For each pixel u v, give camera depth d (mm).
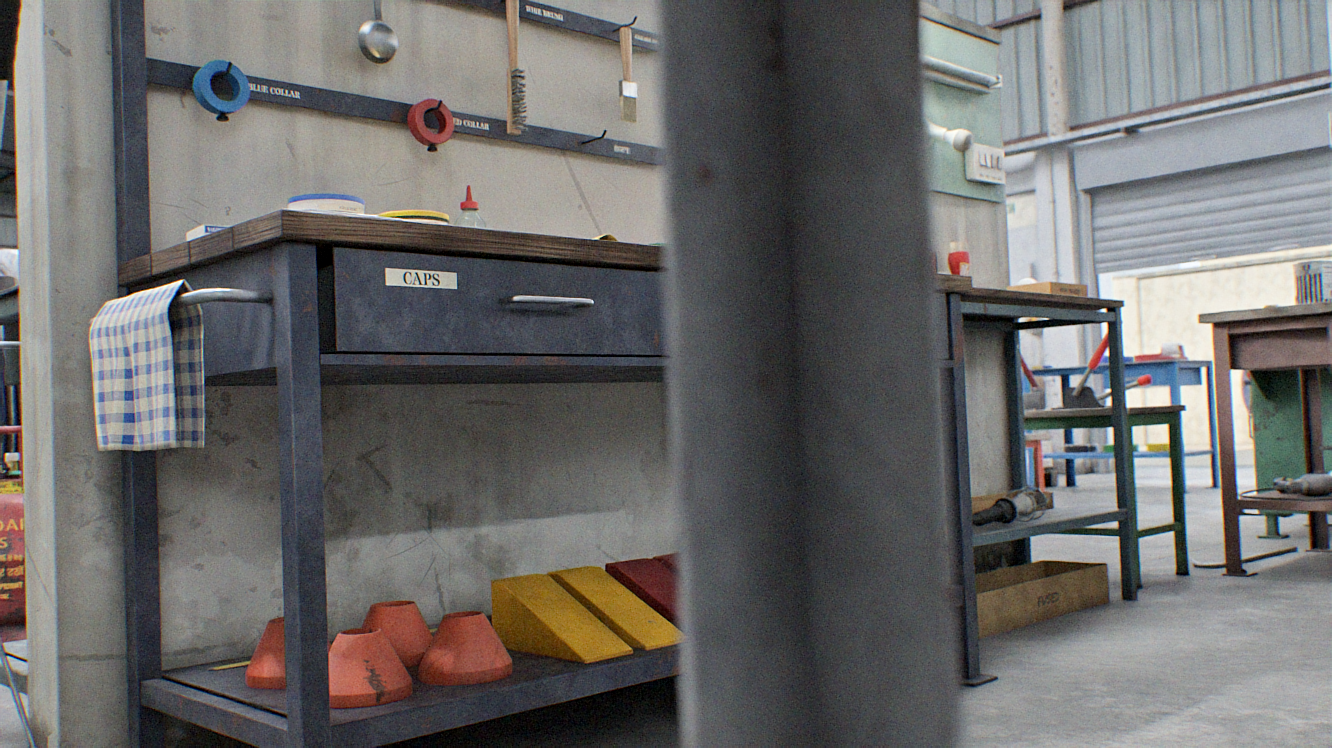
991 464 3660
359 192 2227
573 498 2535
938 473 305
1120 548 3474
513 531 2424
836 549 328
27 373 1925
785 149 340
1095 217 9892
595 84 2642
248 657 2009
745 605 318
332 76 2202
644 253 1889
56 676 1829
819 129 332
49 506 1849
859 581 323
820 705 333
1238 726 2070
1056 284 3346
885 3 316
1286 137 8688
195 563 1980
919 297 309
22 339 1943
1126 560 3461
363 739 1538
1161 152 9345
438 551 2301
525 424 2460
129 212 1896
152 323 1556
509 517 2419
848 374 325
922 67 310
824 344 331
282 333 1507
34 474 1901
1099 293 9919
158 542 1899
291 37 2151
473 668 1723
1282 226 8832
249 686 1771
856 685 324
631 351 1881
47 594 1858
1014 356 3716
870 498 320
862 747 322
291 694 1494
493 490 2396
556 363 1781
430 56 2351
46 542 1860
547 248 1756
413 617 1908
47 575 1858
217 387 2022
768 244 333
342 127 2211
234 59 2075
